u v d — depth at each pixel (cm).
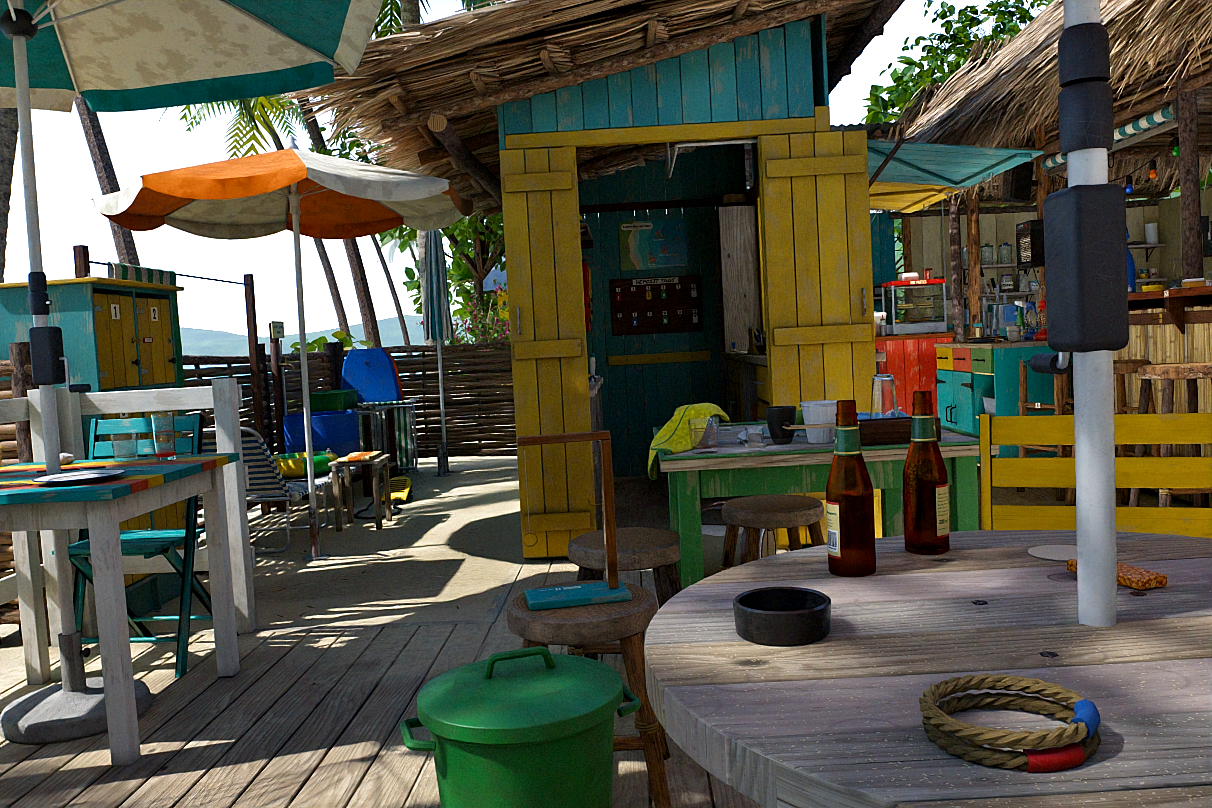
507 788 157.5
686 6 409.6
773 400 450.0
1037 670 86.9
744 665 92.8
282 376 673.0
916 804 63.7
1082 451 97.7
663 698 89.1
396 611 384.7
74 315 365.3
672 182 707.7
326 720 272.3
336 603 403.0
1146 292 511.0
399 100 415.9
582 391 451.6
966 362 642.0
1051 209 99.0
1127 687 81.5
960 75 728.7
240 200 520.7
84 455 367.7
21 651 354.4
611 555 217.0
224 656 312.0
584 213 710.0
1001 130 491.6
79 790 233.0
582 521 453.5
